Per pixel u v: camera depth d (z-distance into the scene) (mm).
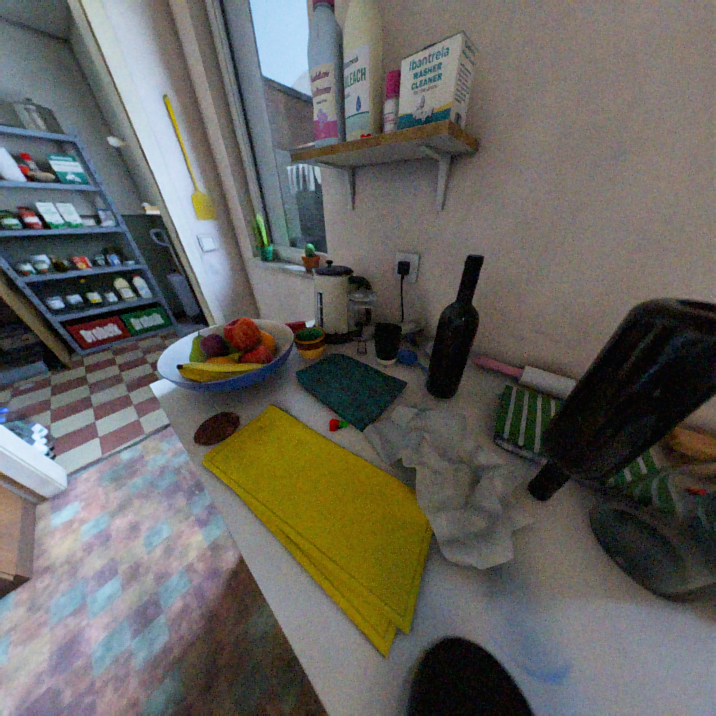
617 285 432
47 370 1972
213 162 1158
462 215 549
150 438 1426
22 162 1810
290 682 698
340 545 284
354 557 275
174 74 961
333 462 377
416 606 244
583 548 289
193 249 1212
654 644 225
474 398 518
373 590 250
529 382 529
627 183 375
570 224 438
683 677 209
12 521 946
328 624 233
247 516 313
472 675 146
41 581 878
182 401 497
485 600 249
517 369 555
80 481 1198
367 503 326
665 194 357
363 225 743
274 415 459
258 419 450
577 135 388
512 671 211
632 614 242
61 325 2254
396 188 623
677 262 377
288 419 450
